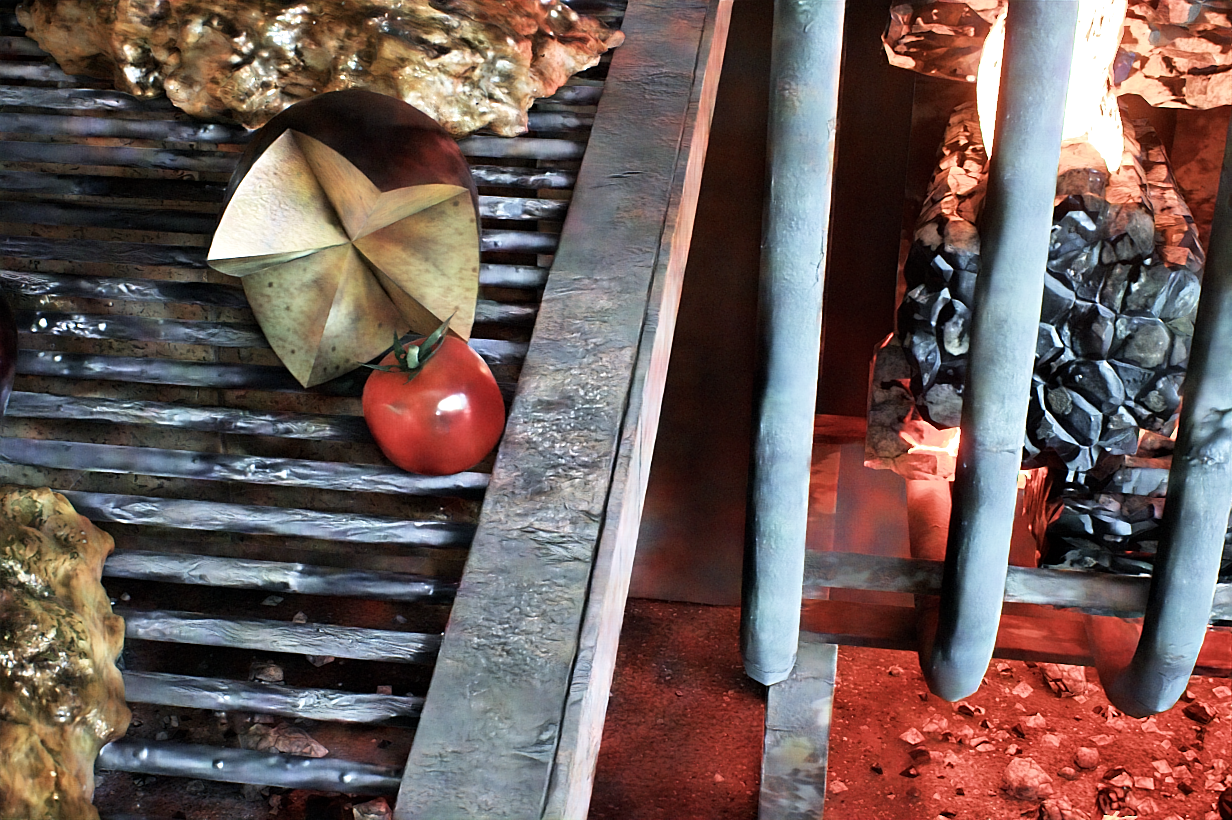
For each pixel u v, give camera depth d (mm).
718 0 683
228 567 433
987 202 513
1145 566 641
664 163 582
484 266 539
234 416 483
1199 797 870
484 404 445
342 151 448
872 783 888
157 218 569
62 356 507
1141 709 592
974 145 734
